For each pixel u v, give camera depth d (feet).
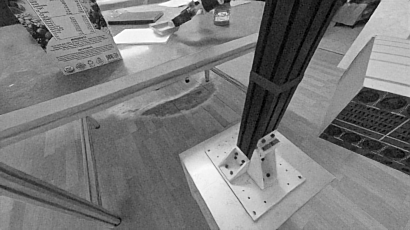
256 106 0.977
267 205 1.293
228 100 4.705
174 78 1.469
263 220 1.250
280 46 0.680
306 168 1.527
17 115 0.964
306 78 5.276
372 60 3.063
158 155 3.498
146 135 3.933
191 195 2.855
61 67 1.180
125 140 3.861
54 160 3.586
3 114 0.929
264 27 0.703
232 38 1.582
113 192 2.983
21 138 1.076
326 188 2.812
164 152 3.544
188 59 1.391
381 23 4.460
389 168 3.015
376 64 2.953
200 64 1.578
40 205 1.493
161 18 2.329
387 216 2.498
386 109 2.535
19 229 2.679
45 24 1.017
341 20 8.121
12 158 3.708
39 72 1.286
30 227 2.689
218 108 4.482
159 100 4.916
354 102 2.746
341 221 2.476
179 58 1.336
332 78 5.177
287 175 1.457
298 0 0.572
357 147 3.173
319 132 3.616
